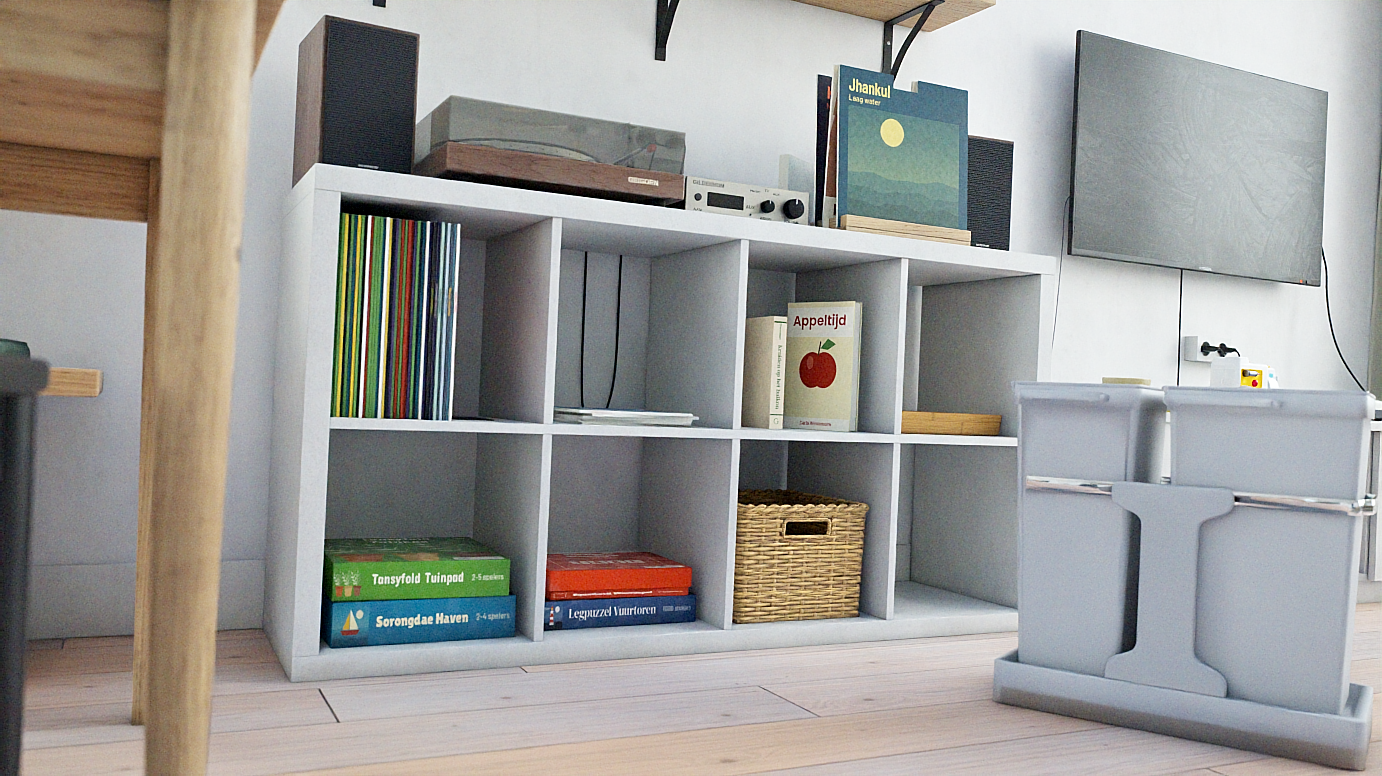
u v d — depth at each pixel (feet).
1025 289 7.711
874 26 8.558
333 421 5.532
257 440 6.616
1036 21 9.286
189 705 2.513
